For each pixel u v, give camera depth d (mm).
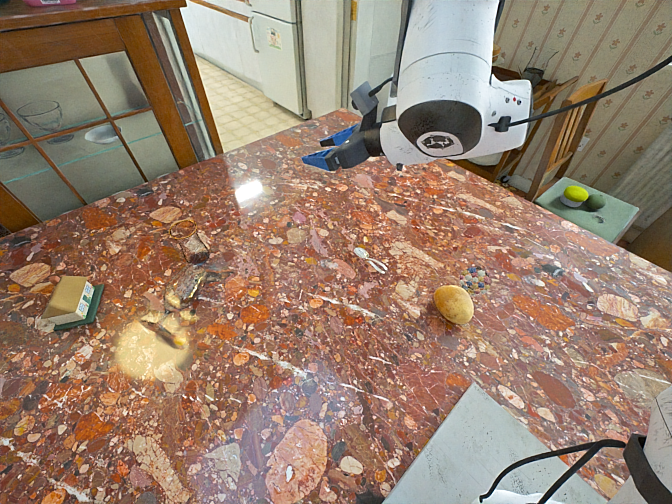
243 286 651
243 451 452
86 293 602
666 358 563
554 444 467
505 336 586
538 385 525
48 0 636
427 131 302
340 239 751
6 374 520
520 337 585
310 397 505
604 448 464
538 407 502
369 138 447
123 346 557
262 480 430
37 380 514
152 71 794
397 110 319
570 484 422
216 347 559
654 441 196
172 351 553
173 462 442
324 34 2156
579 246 752
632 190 1701
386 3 1494
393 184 910
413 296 643
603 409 502
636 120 1587
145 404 493
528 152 2061
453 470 430
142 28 731
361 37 1531
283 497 418
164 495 417
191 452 450
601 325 606
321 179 919
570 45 1629
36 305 610
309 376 528
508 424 471
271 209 822
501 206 850
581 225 1318
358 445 461
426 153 353
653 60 1439
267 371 532
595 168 1825
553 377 535
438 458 439
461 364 547
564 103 1147
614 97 1605
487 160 2014
